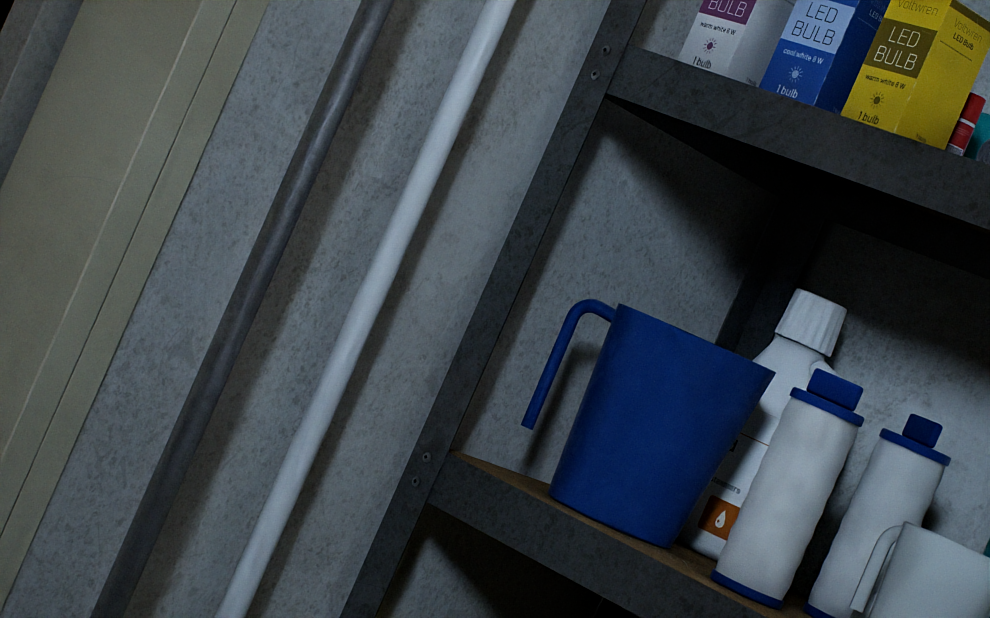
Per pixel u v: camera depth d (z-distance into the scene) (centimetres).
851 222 233.4
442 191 206.7
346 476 209.2
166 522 196.4
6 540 185.0
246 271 184.0
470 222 210.3
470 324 210.1
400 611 219.5
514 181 212.6
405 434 212.8
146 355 189.5
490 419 220.0
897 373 228.0
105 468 190.1
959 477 221.3
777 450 195.7
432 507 218.2
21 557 186.5
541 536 200.0
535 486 213.0
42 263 185.2
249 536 203.4
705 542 219.5
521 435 223.7
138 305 187.4
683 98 203.1
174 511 196.6
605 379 206.3
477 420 218.8
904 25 196.2
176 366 192.0
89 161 185.1
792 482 194.5
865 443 228.0
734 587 194.6
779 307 236.0
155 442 192.9
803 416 194.9
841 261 234.8
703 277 235.3
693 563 205.5
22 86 191.1
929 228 228.1
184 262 189.3
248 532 203.1
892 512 203.5
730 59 205.2
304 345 201.0
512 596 229.9
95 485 190.0
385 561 208.8
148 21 185.2
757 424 219.4
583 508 204.7
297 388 202.0
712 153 225.6
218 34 184.2
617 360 205.8
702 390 203.7
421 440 210.0
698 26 209.2
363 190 200.3
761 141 197.2
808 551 228.7
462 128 206.1
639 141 222.5
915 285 229.3
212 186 188.9
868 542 203.8
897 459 203.9
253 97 189.0
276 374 199.8
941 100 195.7
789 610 201.0
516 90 209.2
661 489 204.4
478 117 207.0
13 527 185.0
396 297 206.8
